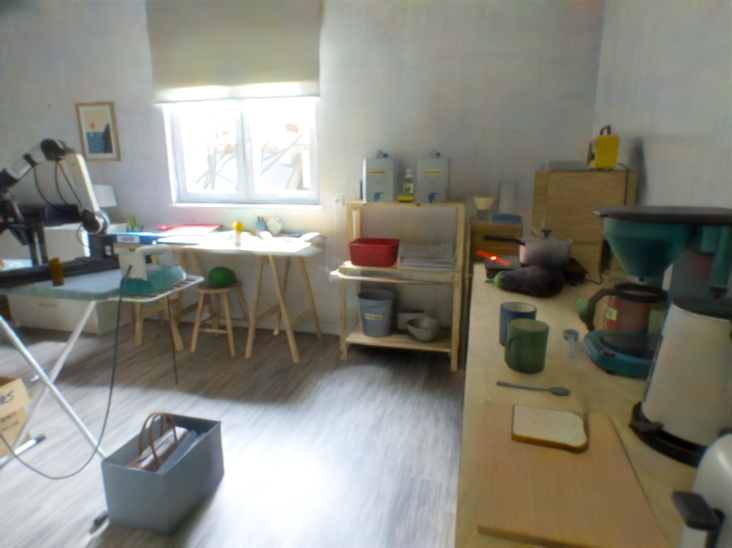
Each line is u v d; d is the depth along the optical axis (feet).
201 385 8.604
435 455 6.470
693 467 2.102
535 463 2.058
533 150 9.268
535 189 7.779
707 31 4.461
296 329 11.446
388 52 9.536
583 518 1.734
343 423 7.295
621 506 1.794
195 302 12.037
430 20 9.211
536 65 8.927
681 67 5.013
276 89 10.118
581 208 6.211
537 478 1.959
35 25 11.414
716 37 4.280
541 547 1.663
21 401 6.577
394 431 7.066
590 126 8.928
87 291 4.578
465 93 9.347
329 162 10.348
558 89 8.924
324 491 5.760
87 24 11.064
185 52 10.453
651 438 2.234
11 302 11.618
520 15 8.809
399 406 7.808
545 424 2.301
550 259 5.408
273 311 10.642
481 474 1.990
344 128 10.100
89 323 11.145
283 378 8.874
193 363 9.581
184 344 10.625
